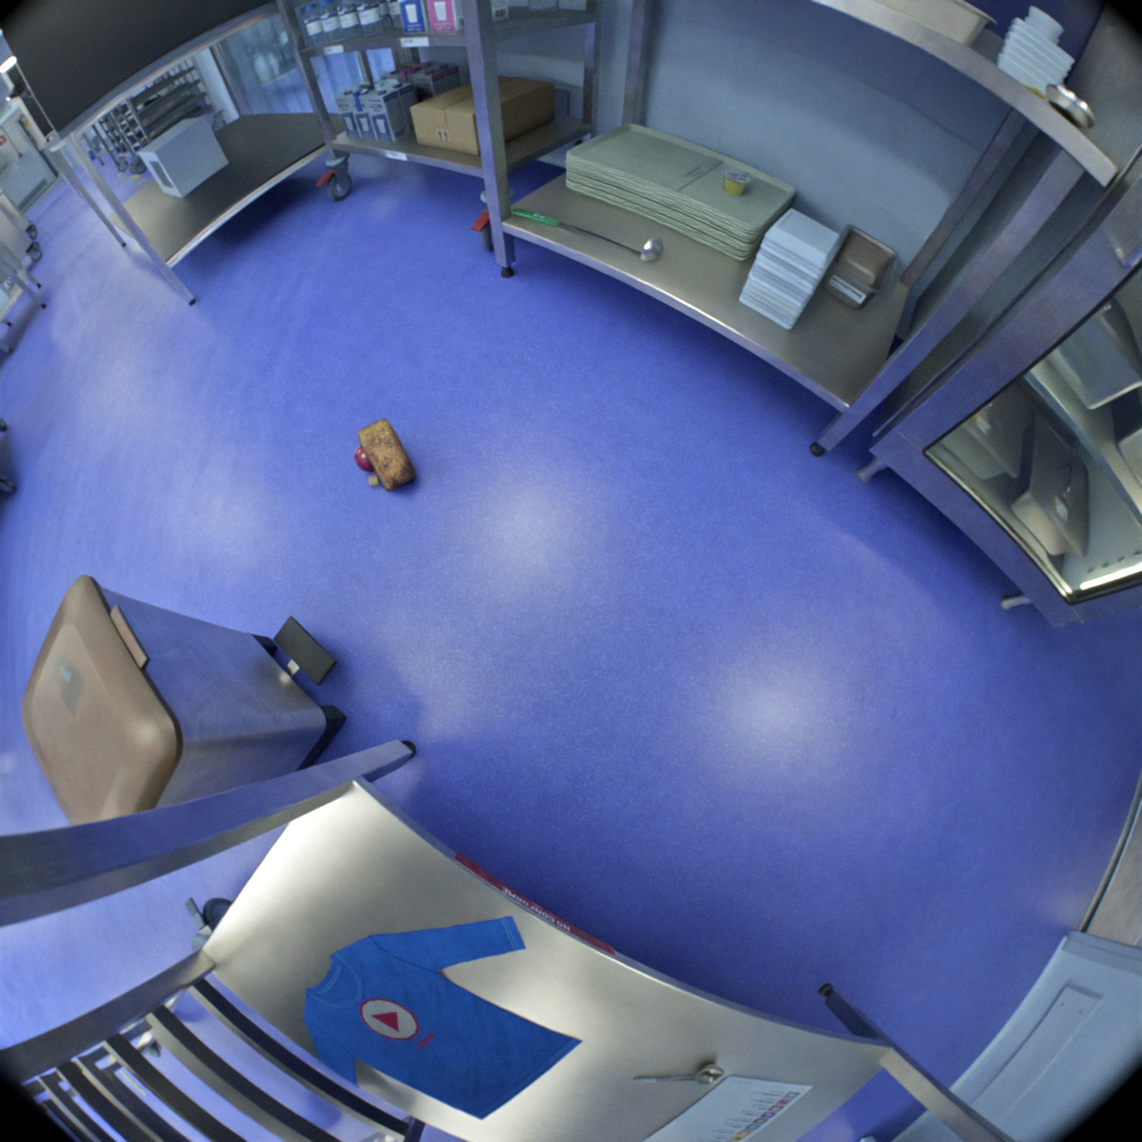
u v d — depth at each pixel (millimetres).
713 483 958
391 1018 403
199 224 1004
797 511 942
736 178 805
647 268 889
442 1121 326
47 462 1006
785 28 527
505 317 1089
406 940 448
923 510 948
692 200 816
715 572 903
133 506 947
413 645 860
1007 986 511
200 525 930
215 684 503
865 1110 419
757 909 703
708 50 696
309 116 1244
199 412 1027
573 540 921
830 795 770
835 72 572
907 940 641
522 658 856
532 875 736
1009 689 813
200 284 1203
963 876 678
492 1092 359
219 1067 260
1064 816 682
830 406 1025
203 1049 275
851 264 932
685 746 808
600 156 892
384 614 877
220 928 427
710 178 872
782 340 836
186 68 1260
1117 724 742
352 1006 404
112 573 892
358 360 1056
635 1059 387
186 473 972
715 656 856
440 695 834
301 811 400
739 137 914
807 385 829
